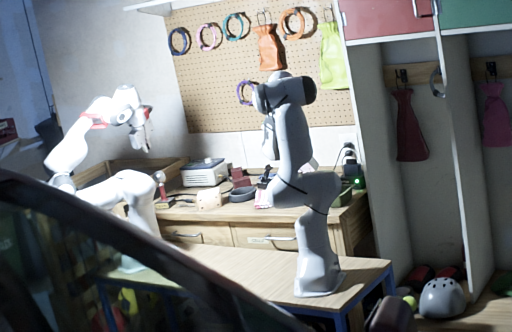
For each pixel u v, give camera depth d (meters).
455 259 3.209
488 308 2.820
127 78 3.896
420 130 3.051
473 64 2.874
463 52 2.820
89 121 3.065
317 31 3.201
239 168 3.598
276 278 2.748
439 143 3.078
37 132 5.923
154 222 3.123
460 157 2.752
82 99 4.125
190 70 3.632
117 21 3.808
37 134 6.027
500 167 2.966
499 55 2.816
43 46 4.161
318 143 3.408
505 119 2.821
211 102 3.627
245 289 1.343
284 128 2.470
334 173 2.549
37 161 6.022
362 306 3.187
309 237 2.572
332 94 3.263
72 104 4.181
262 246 3.122
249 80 3.416
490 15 2.489
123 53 3.856
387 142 3.115
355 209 2.961
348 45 2.842
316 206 2.545
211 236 3.256
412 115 3.032
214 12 3.449
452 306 2.790
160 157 3.950
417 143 3.056
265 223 3.074
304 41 3.250
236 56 3.464
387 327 1.382
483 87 2.822
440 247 3.230
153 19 3.679
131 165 4.052
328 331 3.172
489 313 2.782
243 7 3.357
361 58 2.932
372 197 2.985
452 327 2.747
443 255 3.234
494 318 2.736
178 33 3.598
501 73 2.824
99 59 3.960
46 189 1.375
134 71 3.855
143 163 3.999
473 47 2.867
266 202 3.114
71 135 2.956
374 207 2.999
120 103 3.018
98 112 3.050
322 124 3.339
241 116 3.559
